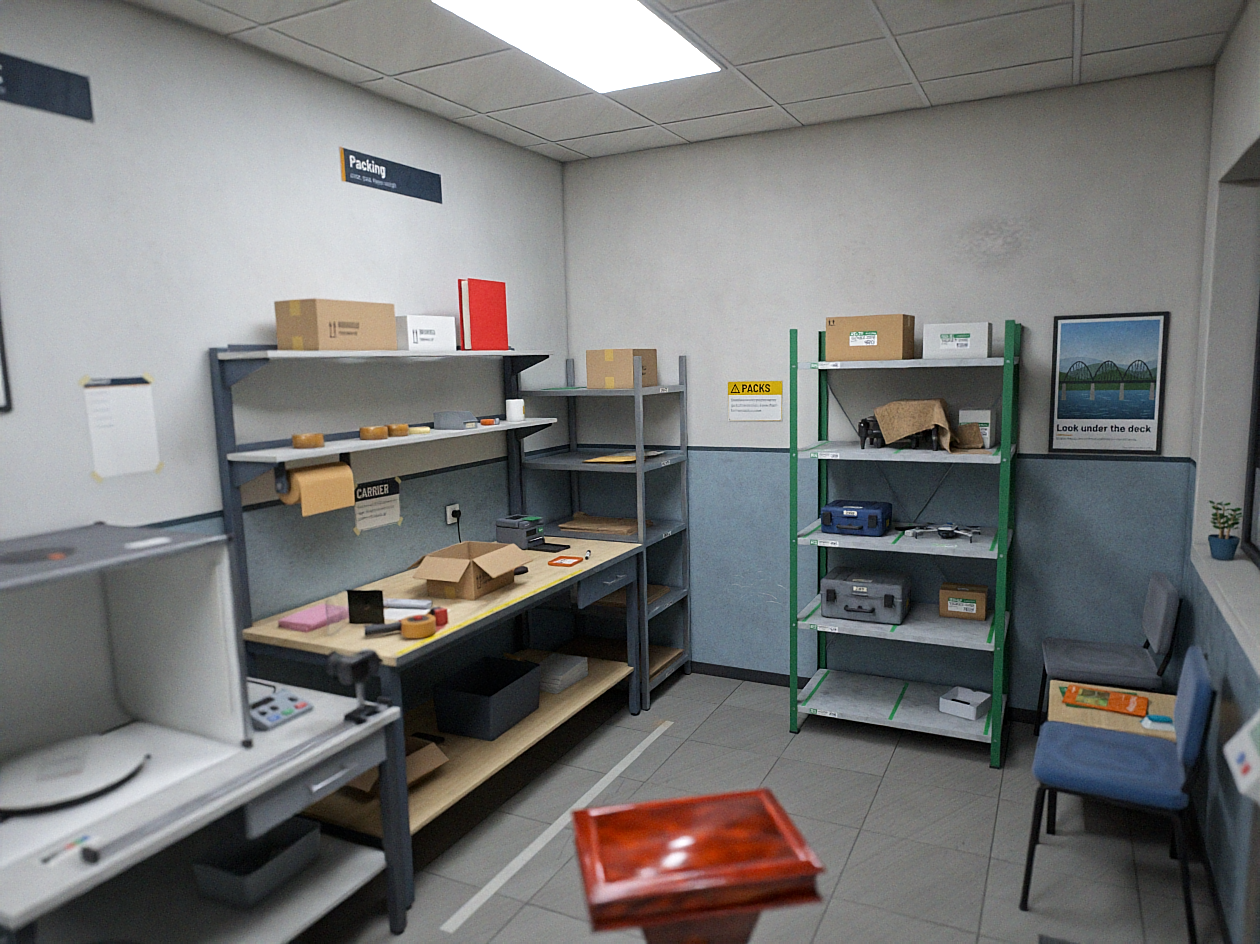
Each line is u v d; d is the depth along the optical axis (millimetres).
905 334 3805
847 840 3172
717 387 4613
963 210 3953
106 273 2584
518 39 2972
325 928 2752
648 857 1805
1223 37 3168
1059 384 3861
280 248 3149
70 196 2483
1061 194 3768
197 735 2464
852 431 4318
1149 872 2930
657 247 4660
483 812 3440
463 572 3237
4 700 2343
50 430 2459
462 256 4092
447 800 3028
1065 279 3805
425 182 3834
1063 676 3519
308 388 3291
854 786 3568
